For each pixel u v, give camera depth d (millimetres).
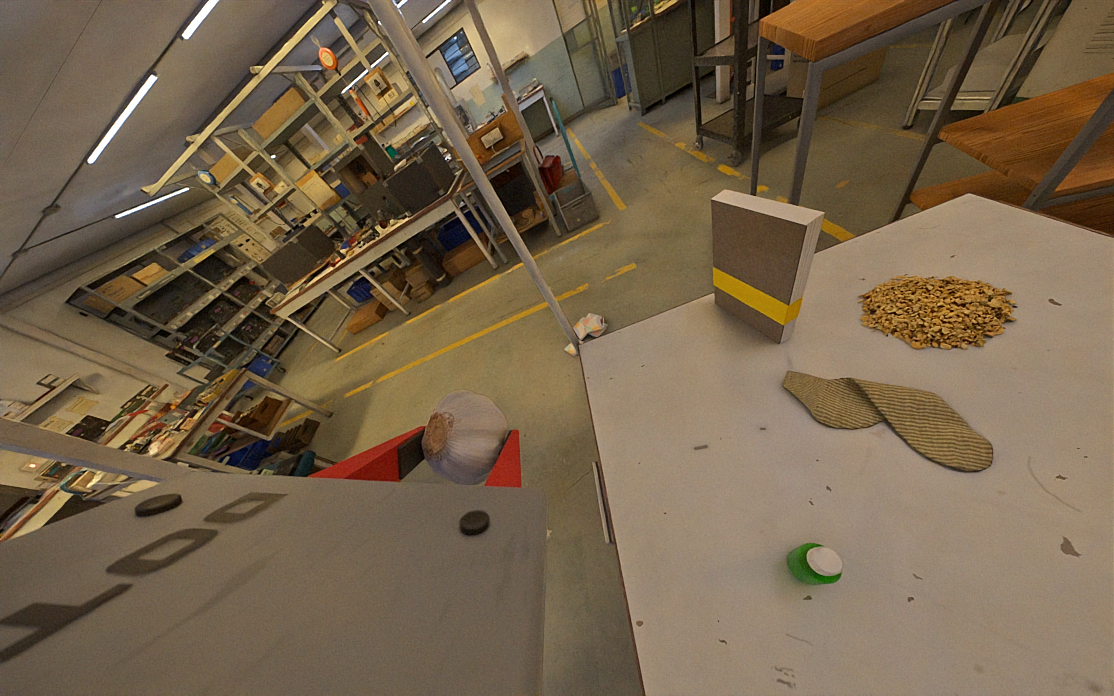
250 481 68
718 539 340
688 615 311
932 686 221
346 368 3175
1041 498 251
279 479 70
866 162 1617
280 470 1407
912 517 281
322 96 2464
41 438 1302
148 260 4093
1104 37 1006
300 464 1398
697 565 334
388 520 57
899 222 481
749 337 479
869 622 254
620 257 2118
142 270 3704
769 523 328
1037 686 202
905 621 246
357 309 4101
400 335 3040
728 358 473
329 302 5668
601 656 870
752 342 471
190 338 3336
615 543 385
